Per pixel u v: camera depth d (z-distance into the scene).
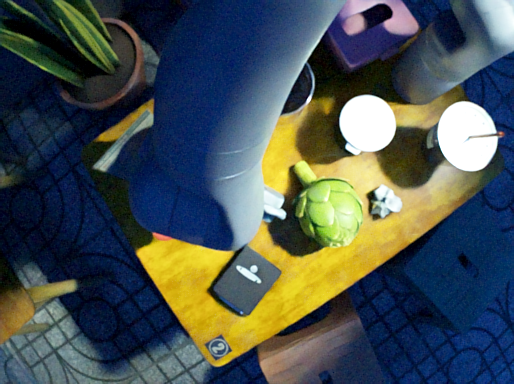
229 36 0.146
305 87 0.673
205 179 0.244
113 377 1.171
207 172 0.238
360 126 0.590
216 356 0.674
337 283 0.675
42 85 1.210
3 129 1.208
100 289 1.182
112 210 0.687
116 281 1.182
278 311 0.676
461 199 0.676
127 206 0.687
